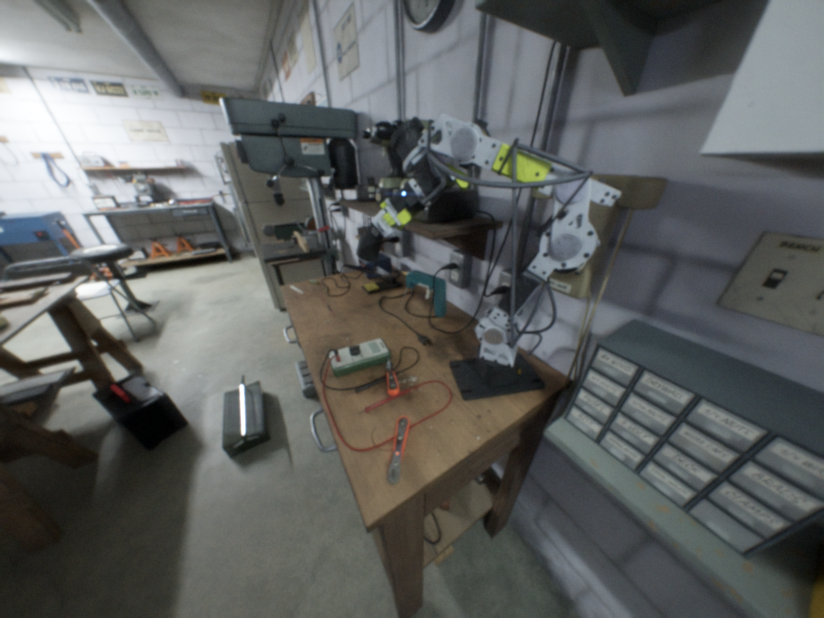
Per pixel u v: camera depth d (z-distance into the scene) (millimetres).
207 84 3402
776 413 295
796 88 210
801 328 324
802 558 325
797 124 215
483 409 556
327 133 1173
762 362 364
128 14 1640
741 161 331
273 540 1036
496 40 562
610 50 341
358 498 407
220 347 2145
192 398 1672
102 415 1554
